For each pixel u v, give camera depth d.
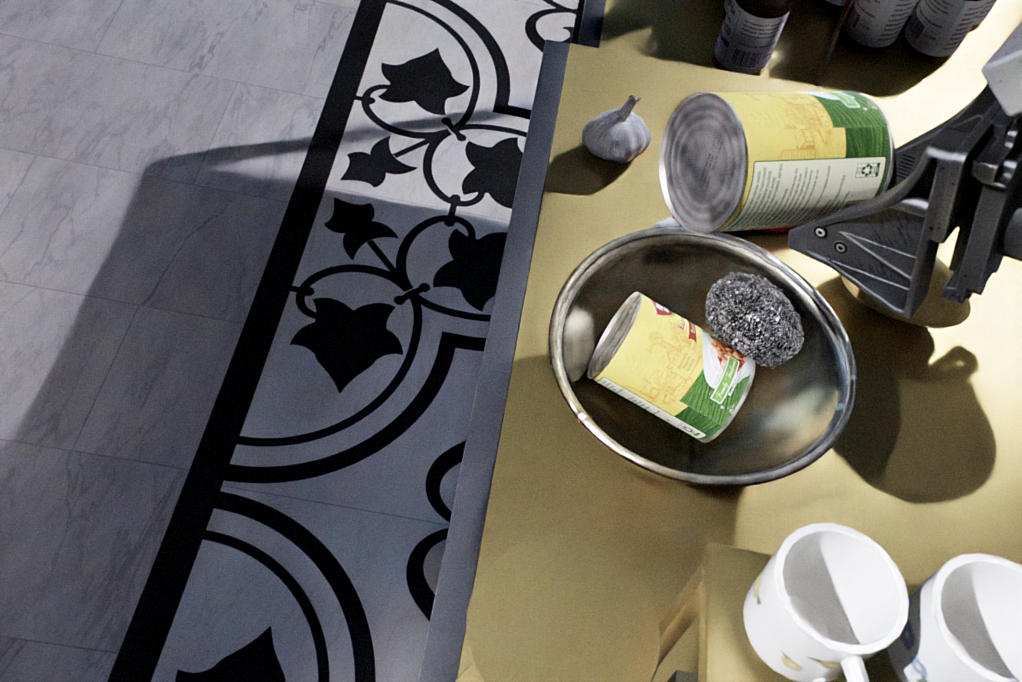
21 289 2.058
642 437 0.792
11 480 1.840
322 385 2.008
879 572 0.421
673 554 0.752
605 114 0.942
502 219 2.293
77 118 2.319
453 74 2.533
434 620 0.706
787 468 0.709
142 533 1.809
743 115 0.530
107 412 1.930
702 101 0.554
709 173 0.555
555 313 0.762
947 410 0.849
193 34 2.507
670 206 0.587
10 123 2.289
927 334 0.890
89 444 1.891
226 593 1.766
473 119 2.455
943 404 0.852
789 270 0.810
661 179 0.591
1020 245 0.494
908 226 0.516
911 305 0.522
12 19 2.463
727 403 0.749
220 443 1.918
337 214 2.250
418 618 1.775
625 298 0.832
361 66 2.513
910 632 0.425
